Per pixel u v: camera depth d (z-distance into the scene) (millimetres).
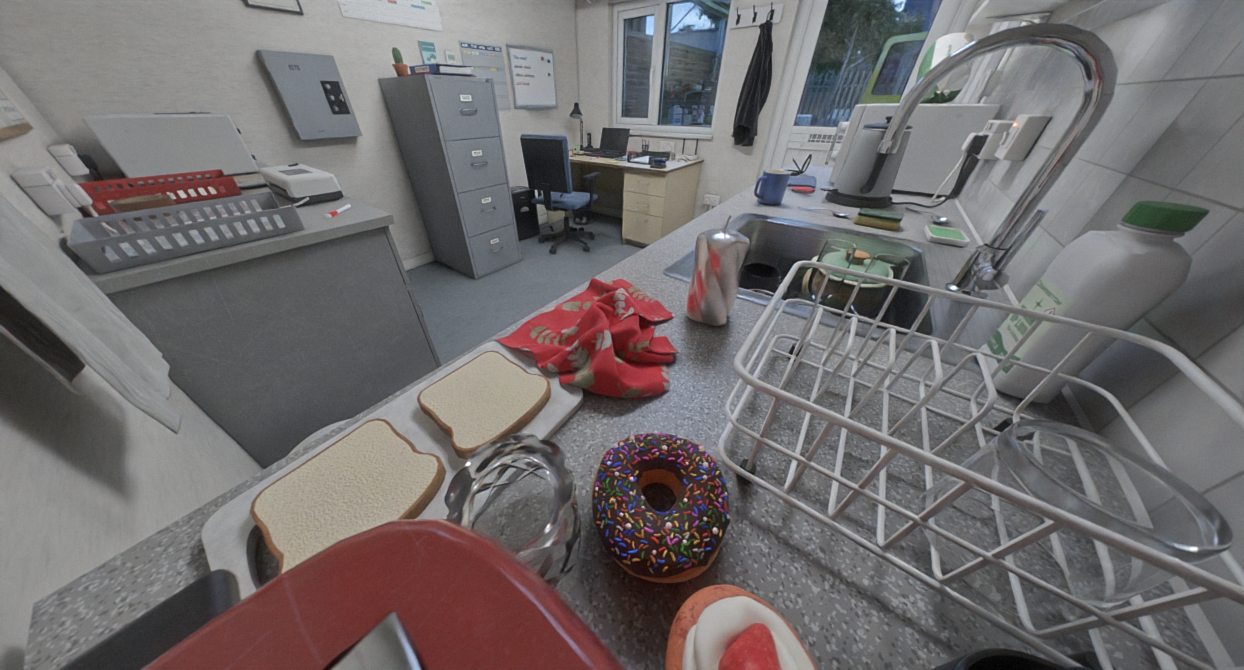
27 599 235
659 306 512
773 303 291
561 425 327
